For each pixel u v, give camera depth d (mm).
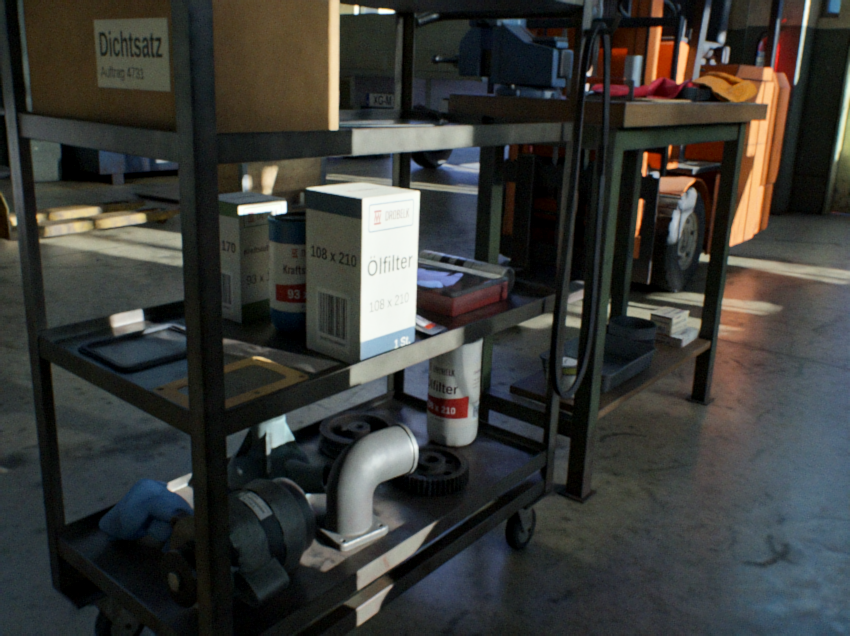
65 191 6093
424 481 1407
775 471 2028
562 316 1504
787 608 1490
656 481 1952
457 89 6692
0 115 6493
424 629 1395
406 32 1646
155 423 2164
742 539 1714
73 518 1694
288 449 1415
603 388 1945
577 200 3754
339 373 1047
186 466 1936
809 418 2369
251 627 1063
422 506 1381
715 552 1662
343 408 2310
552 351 1450
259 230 1284
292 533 1122
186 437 2089
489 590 1509
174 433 2109
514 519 1606
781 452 2137
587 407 1794
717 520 1786
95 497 1780
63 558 1262
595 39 3517
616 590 1524
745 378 2679
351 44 6826
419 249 4511
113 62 913
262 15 882
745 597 1518
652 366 2154
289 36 917
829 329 3278
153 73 867
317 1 941
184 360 1117
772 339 3115
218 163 836
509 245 3954
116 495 1792
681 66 3476
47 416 1196
